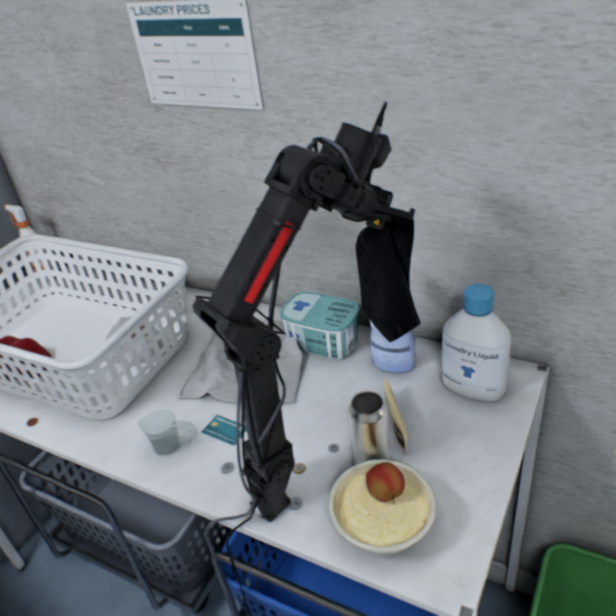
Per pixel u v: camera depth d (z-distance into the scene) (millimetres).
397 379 1326
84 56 1423
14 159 1772
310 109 1226
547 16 940
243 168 1393
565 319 1230
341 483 1054
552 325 1252
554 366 1308
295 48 1166
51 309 1706
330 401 1296
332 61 1146
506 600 1796
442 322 1380
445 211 1216
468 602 926
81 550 1951
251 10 1163
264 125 1299
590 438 1374
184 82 1328
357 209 917
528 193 1116
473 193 1166
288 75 1205
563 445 1423
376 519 1003
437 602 932
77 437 1301
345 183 866
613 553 1551
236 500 1124
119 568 1907
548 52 969
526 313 1264
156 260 1475
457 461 1135
